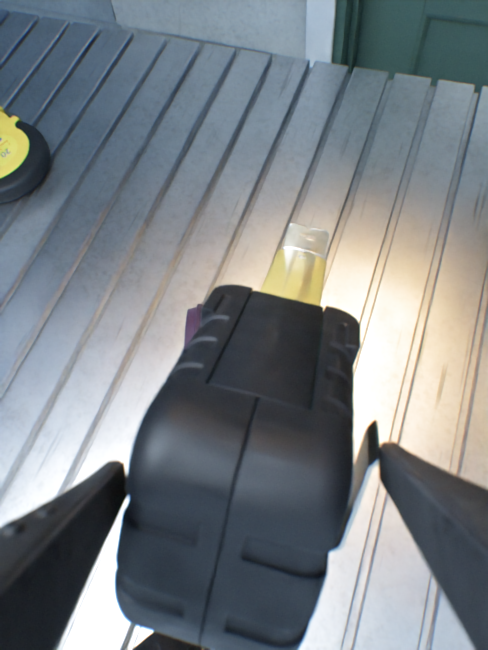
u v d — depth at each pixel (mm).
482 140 672
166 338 583
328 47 889
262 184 673
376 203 642
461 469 493
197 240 640
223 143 710
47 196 694
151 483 108
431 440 507
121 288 618
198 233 645
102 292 618
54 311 611
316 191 659
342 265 606
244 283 606
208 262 624
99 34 854
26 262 649
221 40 959
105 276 628
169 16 959
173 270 638
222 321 154
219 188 675
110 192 688
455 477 101
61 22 863
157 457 107
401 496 113
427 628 449
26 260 649
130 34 835
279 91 746
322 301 587
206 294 605
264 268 613
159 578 116
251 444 108
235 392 120
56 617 86
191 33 971
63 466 527
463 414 528
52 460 531
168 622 122
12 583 73
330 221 636
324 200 651
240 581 112
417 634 437
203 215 657
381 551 467
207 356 133
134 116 749
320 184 663
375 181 658
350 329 162
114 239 652
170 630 125
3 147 702
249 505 106
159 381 560
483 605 74
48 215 679
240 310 161
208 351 135
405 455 120
